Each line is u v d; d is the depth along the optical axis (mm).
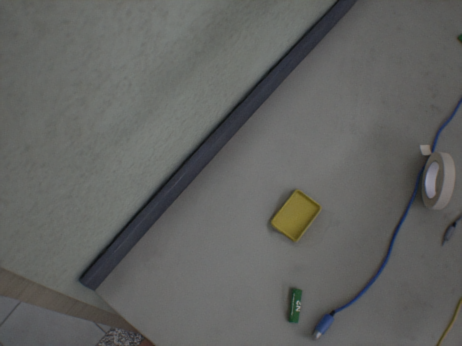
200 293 628
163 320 611
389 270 642
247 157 713
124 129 457
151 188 622
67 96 343
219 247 655
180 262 645
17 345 1310
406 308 619
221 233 664
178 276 637
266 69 715
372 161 713
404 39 819
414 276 638
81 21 302
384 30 826
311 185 696
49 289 541
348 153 718
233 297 626
